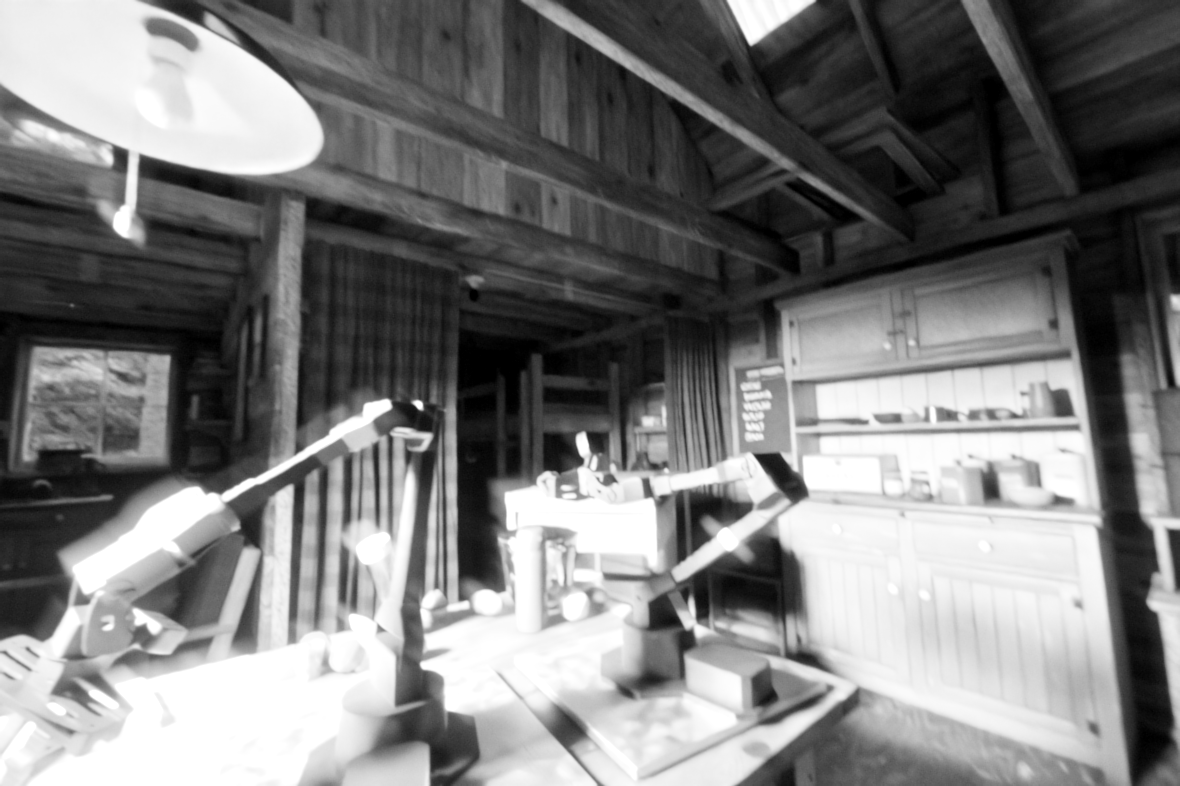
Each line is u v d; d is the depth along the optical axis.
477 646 1.001
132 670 1.476
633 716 0.704
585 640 0.975
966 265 2.097
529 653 0.922
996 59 1.278
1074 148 1.987
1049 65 1.525
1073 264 2.018
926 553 2.016
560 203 2.591
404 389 2.020
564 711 0.745
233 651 2.306
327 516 1.806
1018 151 2.345
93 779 0.624
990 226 2.254
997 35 1.200
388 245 2.619
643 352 4.175
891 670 2.092
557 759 0.614
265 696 0.823
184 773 0.630
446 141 1.563
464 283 3.456
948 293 2.146
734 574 2.775
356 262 1.946
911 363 2.235
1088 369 1.989
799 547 2.423
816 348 2.580
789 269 2.897
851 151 1.963
